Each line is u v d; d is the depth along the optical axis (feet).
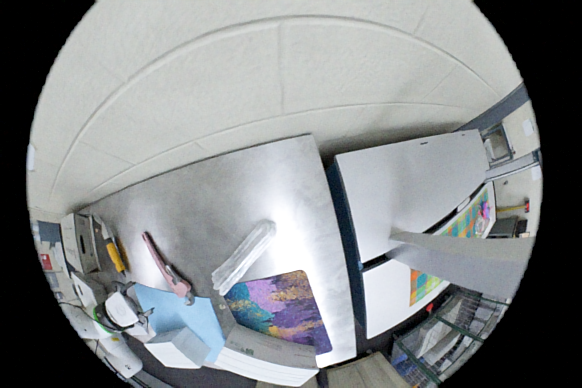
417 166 1.227
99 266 1.003
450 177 1.193
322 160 2.455
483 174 1.173
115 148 0.656
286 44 0.477
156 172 1.270
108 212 1.192
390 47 0.478
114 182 1.071
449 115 1.343
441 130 2.055
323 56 0.563
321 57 0.568
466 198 1.144
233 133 1.075
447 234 1.066
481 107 0.971
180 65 0.421
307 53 0.538
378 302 0.993
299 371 0.572
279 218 1.175
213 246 1.137
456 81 0.610
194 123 0.819
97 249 1.073
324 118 1.158
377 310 0.973
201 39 0.352
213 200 1.209
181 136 0.893
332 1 0.282
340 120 1.236
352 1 0.270
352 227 1.198
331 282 1.064
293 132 1.295
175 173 1.261
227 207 1.197
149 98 0.492
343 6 0.300
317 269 1.091
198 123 0.833
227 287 0.992
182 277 1.076
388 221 1.143
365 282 1.047
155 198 1.220
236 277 1.011
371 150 1.263
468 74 0.458
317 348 0.898
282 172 1.241
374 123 1.402
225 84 0.617
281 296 1.040
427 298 0.930
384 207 1.167
